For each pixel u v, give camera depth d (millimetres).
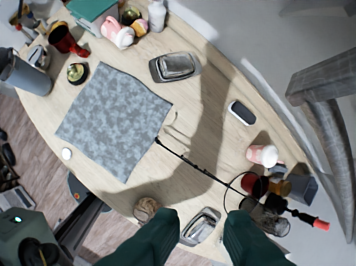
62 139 359
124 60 444
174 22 459
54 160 1040
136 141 419
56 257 126
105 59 429
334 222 260
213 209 444
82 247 934
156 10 376
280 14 198
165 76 450
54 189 988
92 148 382
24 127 968
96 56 422
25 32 293
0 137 775
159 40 482
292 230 413
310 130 402
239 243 53
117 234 1084
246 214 76
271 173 528
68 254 276
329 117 57
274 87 408
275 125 524
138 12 439
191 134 466
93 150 382
